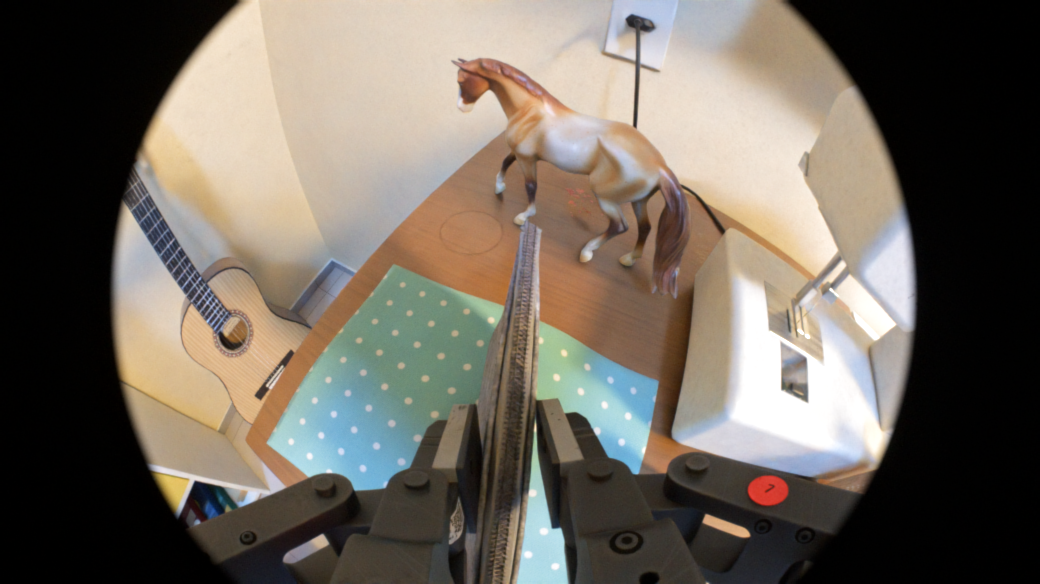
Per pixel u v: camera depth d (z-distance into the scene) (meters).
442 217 0.300
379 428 0.185
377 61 0.404
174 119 0.265
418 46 0.364
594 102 0.355
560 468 0.058
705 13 0.179
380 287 0.247
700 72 0.250
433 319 0.235
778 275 0.187
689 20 0.199
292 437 0.168
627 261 0.277
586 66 0.317
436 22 0.321
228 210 0.574
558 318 0.246
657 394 0.214
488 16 0.296
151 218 0.241
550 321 0.244
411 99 0.457
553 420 0.077
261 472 0.664
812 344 0.151
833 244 0.281
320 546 0.573
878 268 0.056
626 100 0.333
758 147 0.277
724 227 0.344
